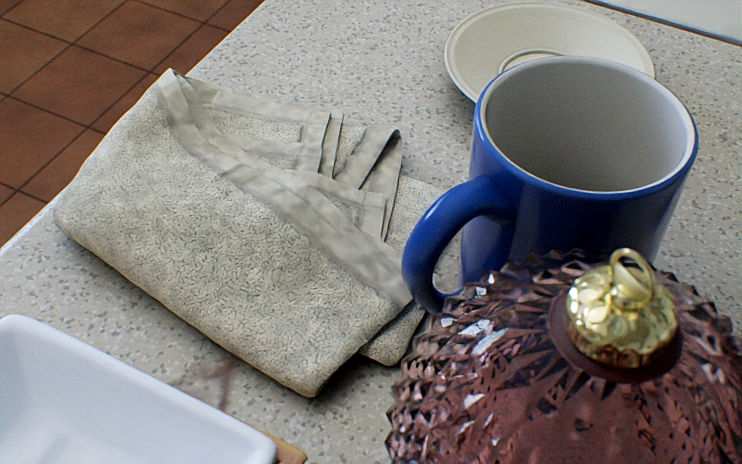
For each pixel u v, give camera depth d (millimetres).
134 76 1970
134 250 393
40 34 2059
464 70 496
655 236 346
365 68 519
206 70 514
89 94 1925
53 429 333
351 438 362
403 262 342
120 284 410
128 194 400
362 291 388
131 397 319
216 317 380
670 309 246
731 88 517
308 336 374
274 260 389
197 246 390
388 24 548
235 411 368
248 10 2144
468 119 492
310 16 551
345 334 376
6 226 1671
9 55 2005
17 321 332
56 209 415
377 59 525
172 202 398
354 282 389
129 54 2020
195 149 424
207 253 389
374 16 553
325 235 397
